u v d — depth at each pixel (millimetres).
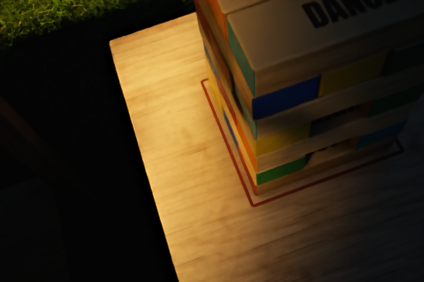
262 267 491
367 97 402
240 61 342
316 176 534
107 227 976
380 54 348
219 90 525
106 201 1006
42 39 1263
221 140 571
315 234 501
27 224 827
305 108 380
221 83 488
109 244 958
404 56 358
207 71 582
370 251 486
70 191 866
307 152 466
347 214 508
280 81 331
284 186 532
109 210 994
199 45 649
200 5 435
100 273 930
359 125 451
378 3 324
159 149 575
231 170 550
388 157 535
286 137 419
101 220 986
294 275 483
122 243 956
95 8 1272
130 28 1225
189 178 551
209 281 490
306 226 507
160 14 1258
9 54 1250
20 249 806
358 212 508
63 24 1282
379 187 519
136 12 1272
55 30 1274
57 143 1093
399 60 361
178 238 517
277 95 349
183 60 639
